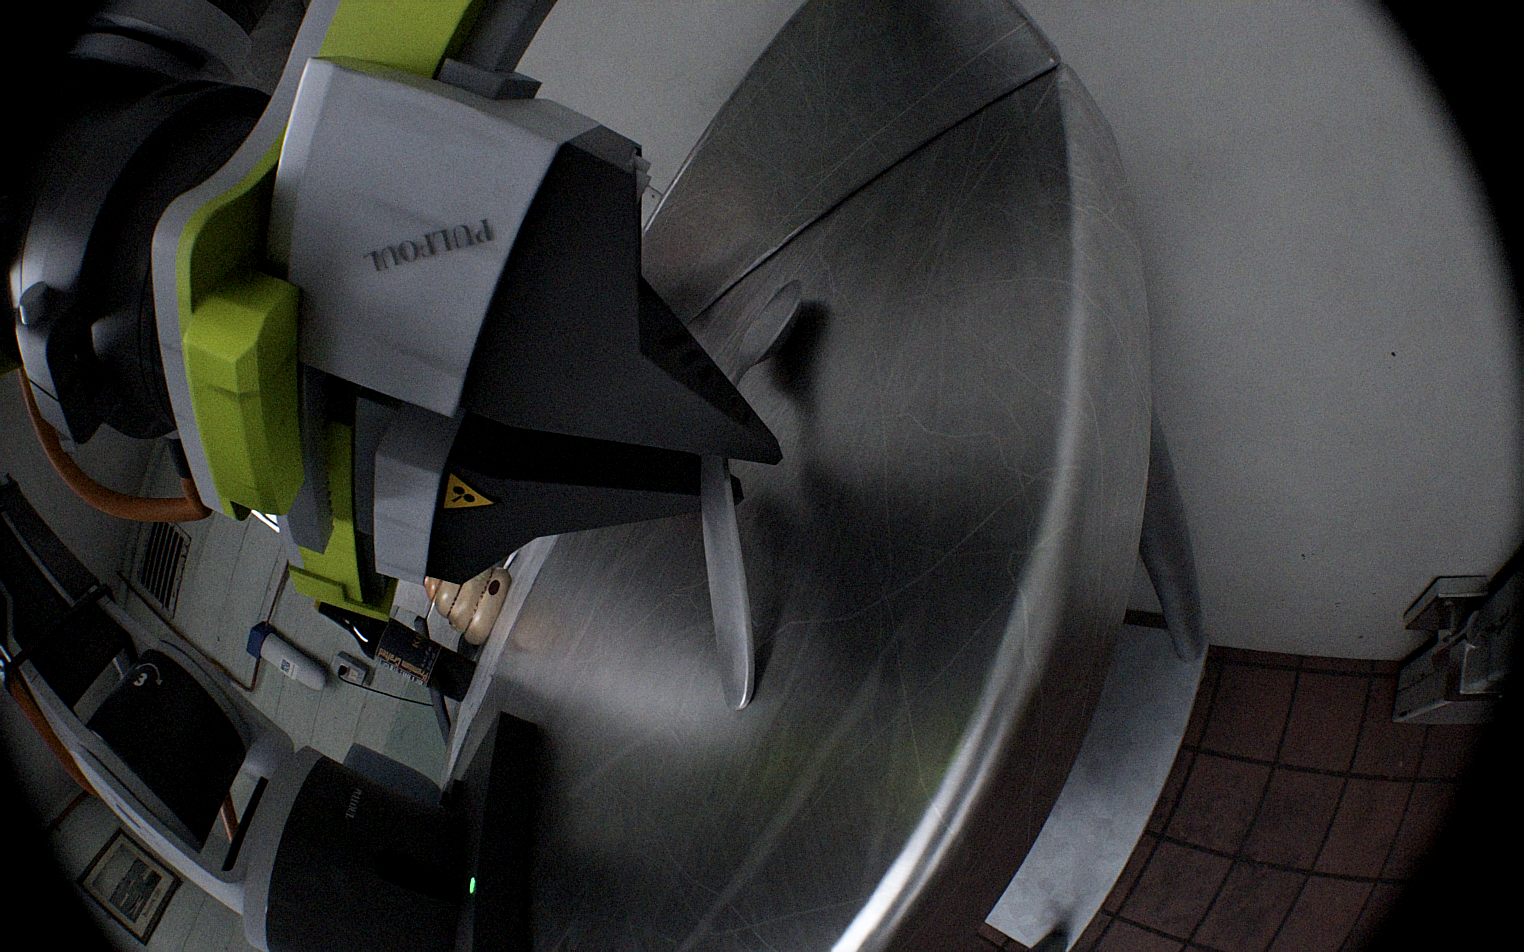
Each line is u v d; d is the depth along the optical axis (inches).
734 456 3.40
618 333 2.13
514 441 2.82
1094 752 15.46
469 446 2.55
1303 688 10.19
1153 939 8.50
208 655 29.26
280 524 2.79
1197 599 9.74
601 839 2.90
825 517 3.02
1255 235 3.32
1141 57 2.58
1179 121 2.96
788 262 7.74
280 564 37.72
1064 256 2.21
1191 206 3.88
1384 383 2.34
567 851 3.17
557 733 4.95
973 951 16.77
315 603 12.94
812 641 2.48
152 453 25.93
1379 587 4.45
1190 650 12.41
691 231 9.52
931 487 2.36
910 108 4.81
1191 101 2.58
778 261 8.46
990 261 2.85
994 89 3.91
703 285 11.39
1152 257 5.13
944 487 2.28
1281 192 2.43
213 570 31.65
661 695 3.48
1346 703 6.75
